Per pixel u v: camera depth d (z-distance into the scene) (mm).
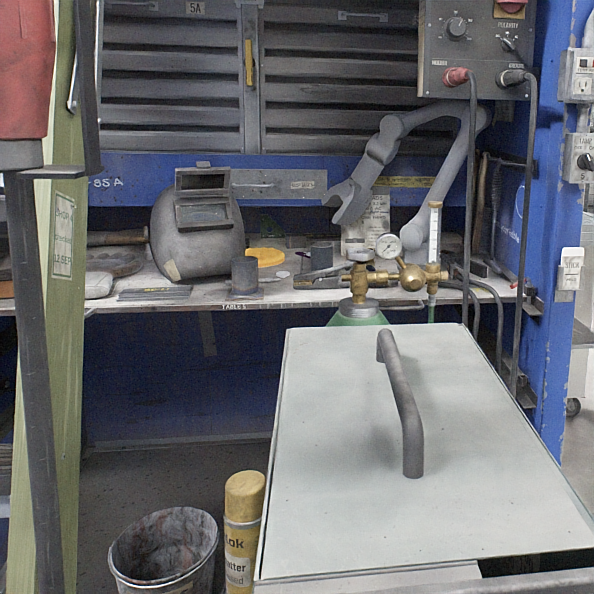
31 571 619
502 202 1587
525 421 674
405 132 1501
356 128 1691
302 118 1655
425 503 525
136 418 2209
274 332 2228
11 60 405
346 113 1671
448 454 600
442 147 1731
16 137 421
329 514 507
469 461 589
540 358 1308
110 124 1619
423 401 707
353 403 698
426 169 1719
